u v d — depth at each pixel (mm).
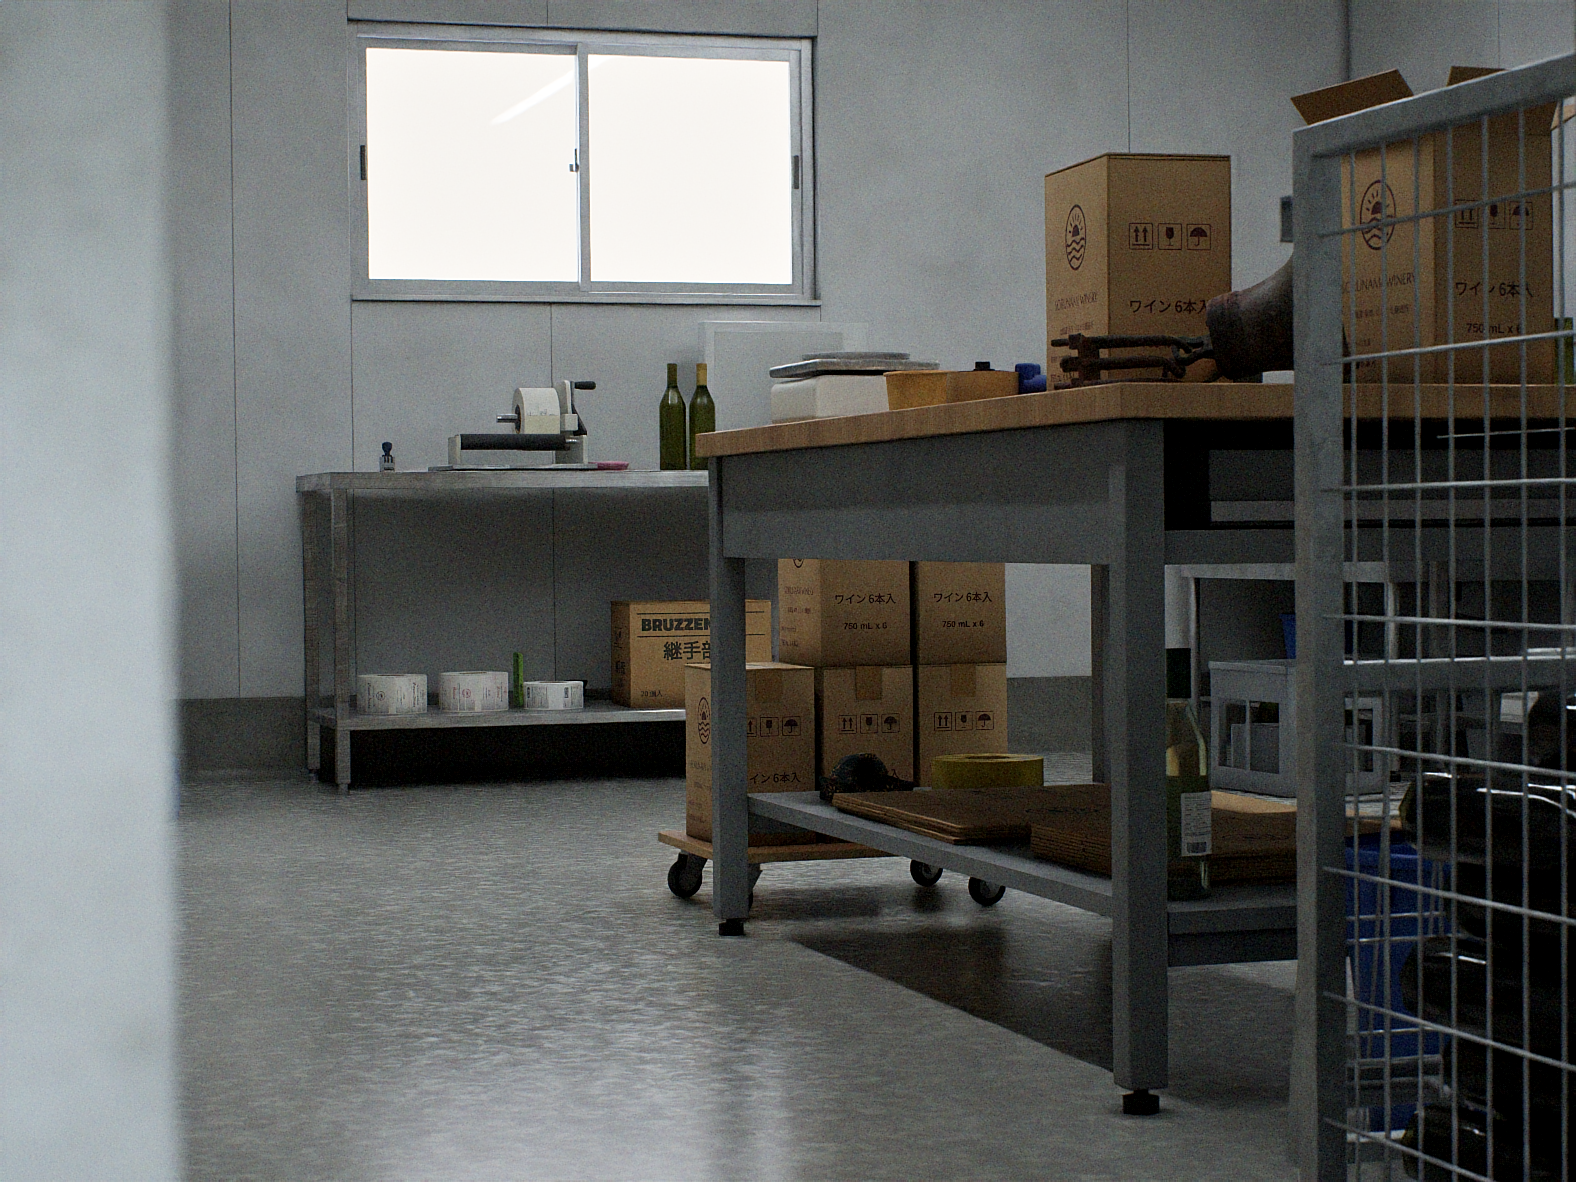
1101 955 5054
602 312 9186
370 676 8544
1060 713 9645
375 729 8350
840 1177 3342
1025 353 9595
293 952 5191
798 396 5183
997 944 5201
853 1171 3373
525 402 8764
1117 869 3691
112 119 377
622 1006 4564
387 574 9007
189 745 8836
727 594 5327
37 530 376
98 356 377
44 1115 377
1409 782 8367
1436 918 3375
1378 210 3936
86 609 378
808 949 5164
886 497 4500
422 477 8342
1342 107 3950
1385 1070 2548
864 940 5270
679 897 5917
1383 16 9682
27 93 374
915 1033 4292
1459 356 3833
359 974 4924
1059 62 9611
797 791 5677
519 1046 4218
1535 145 3866
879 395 5132
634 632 8681
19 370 375
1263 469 3790
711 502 5347
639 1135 3587
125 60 377
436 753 9053
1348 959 4975
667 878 5899
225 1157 3482
